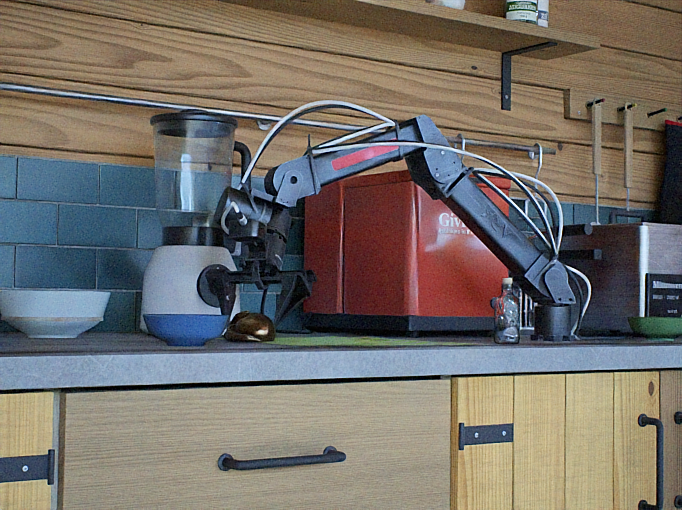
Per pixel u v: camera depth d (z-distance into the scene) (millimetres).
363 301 2116
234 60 2263
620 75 2896
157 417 1426
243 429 1495
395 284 2041
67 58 2067
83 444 1370
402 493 1640
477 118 2622
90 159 2088
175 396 1440
